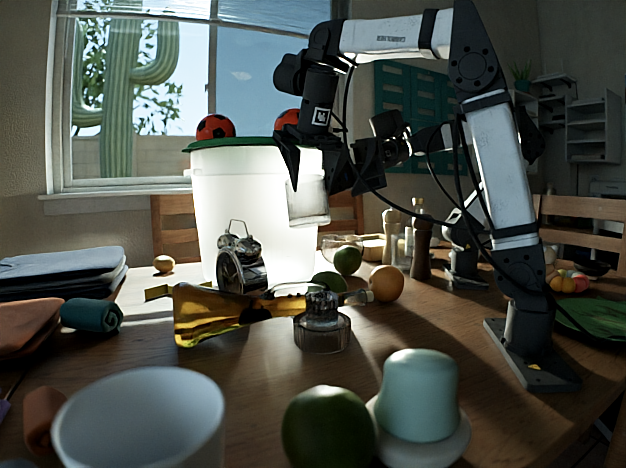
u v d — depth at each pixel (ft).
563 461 3.125
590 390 0.995
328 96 1.781
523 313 1.249
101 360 1.270
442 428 0.740
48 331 1.323
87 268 1.929
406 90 5.412
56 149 3.630
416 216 1.511
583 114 6.486
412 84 5.454
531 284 1.179
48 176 3.499
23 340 1.100
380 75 5.157
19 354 1.081
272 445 0.868
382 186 2.168
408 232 3.103
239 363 1.325
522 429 0.864
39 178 3.388
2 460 0.676
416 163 5.670
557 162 7.258
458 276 2.479
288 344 1.503
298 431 0.688
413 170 5.658
